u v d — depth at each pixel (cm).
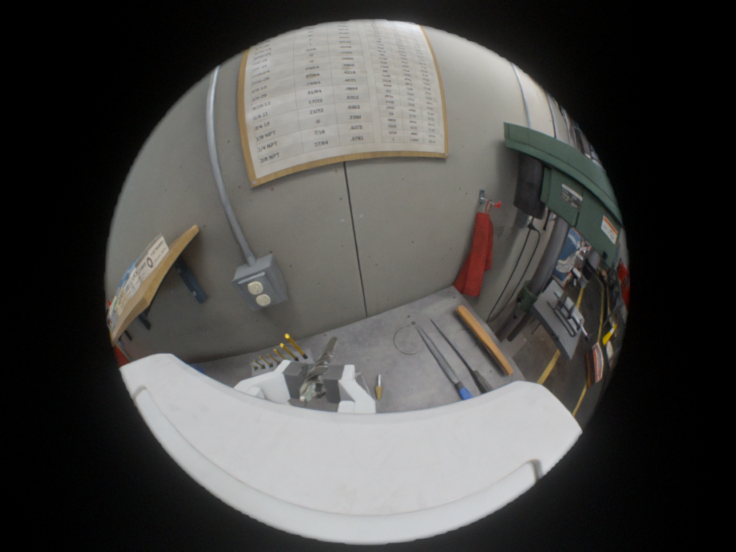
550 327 32.8
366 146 28.3
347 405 5.6
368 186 35.1
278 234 34.8
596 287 116.2
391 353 48.4
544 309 38.0
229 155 19.3
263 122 17.7
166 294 26.8
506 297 128.6
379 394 38.8
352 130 25.1
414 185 38.1
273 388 7.0
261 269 32.5
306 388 7.3
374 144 28.4
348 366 9.0
